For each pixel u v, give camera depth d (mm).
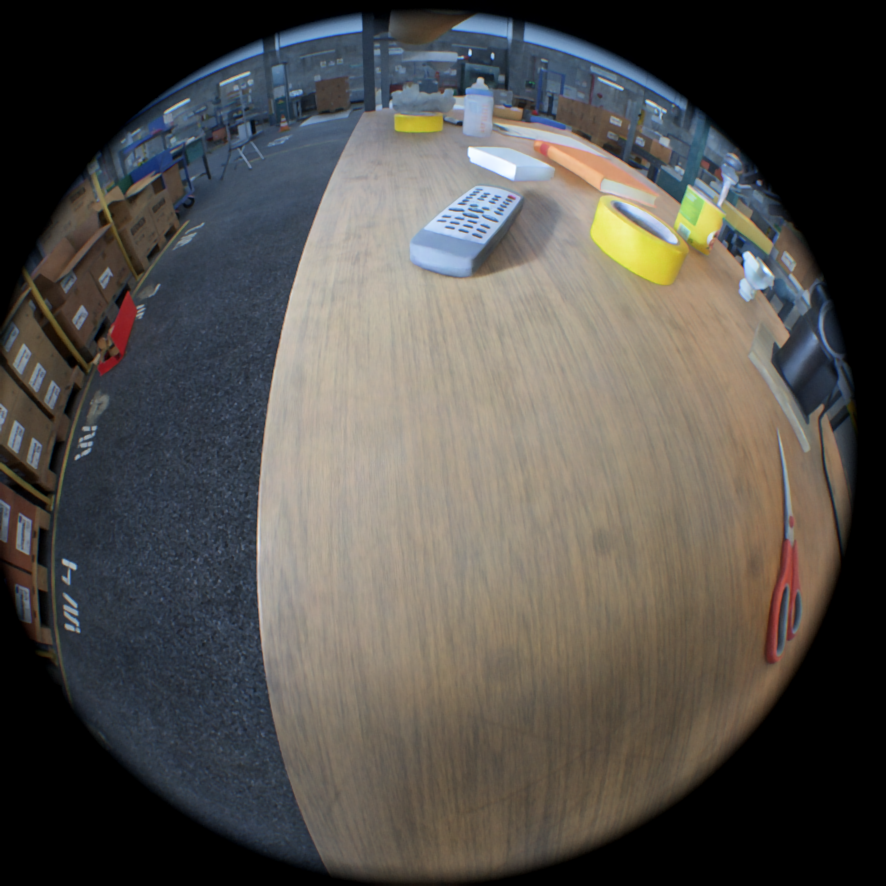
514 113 669
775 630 99
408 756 108
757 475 166
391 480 168
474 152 358
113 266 1415
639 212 255
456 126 556
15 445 672
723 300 266
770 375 200
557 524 158
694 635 124
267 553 151
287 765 100
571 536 156
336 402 187
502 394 190
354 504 163
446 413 184
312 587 145
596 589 143
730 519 153
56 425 1069
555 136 602
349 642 135
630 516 159
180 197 2205
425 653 133
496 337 208
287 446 176
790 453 174
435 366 197
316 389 191
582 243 272
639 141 1743
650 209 374
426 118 466
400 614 141
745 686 93
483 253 229
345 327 211
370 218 280
